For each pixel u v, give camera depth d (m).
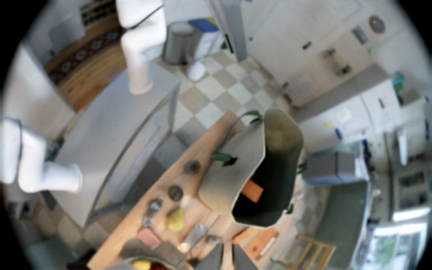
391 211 0.910
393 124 0.719
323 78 1.614
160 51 1.399
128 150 0.893
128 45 0.297
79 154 0.380
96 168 0.408
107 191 0.820
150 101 0.571
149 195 0.474
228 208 0.290
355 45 0.900
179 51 1.303
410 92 0.492
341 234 1.306
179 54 1.350
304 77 1.698
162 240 0.441
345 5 0.583
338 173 1.297
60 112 0.657
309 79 1.668
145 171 1.125
